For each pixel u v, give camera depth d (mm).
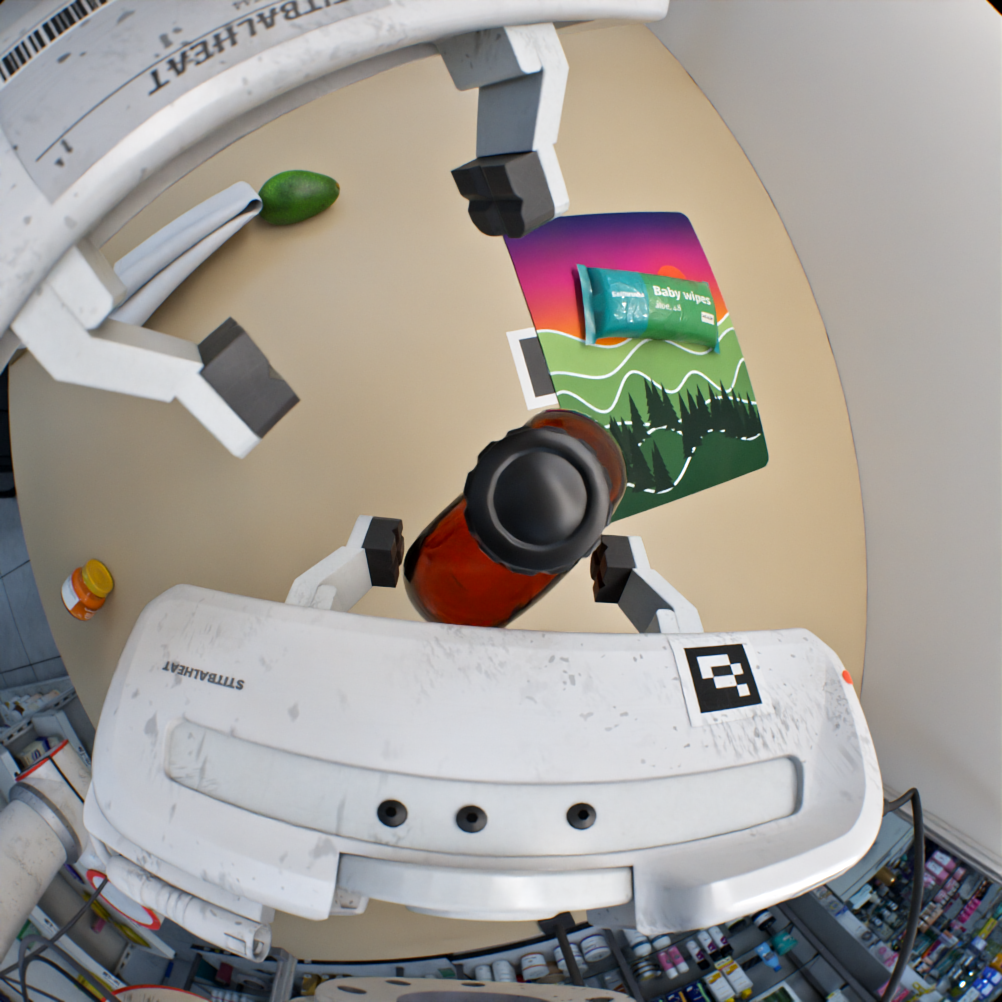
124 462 397
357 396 436
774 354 504
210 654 84
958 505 346
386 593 452
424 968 1179
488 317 449
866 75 177
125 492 399
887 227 315
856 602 559
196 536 418
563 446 91
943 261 253
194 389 52
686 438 486
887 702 508
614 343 468
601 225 457
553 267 453
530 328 456
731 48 339
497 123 67
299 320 421
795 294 507
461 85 61
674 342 478
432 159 426
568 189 452
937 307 296
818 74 245
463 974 1136
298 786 67
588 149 451
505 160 66
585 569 480
